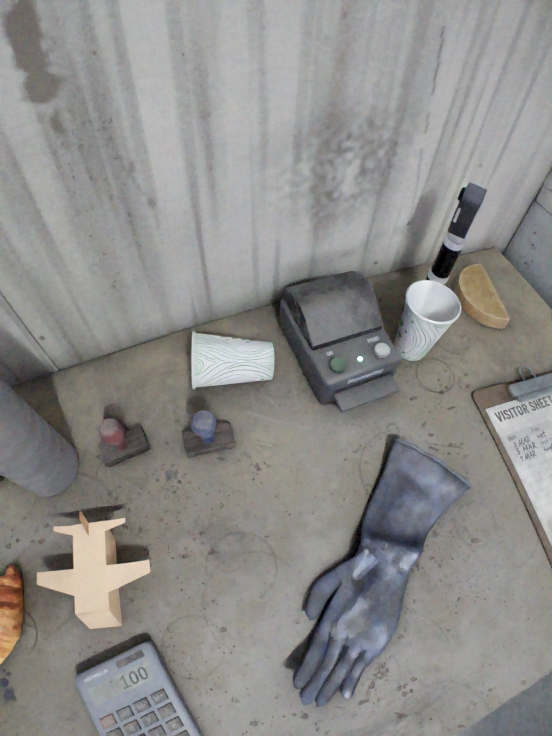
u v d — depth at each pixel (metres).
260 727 0.363
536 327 0.644
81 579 0.403
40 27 0.237
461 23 0.341
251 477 0.508
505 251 0.773
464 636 0.409
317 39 0.324
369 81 0.379
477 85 0.417
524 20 0.350
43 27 0.238
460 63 0.385
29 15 0.226
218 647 0.406
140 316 0.565
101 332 0.559
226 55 0.313
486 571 0.447
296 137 0.414
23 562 0.442
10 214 0.359
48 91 0.281
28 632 0.401
